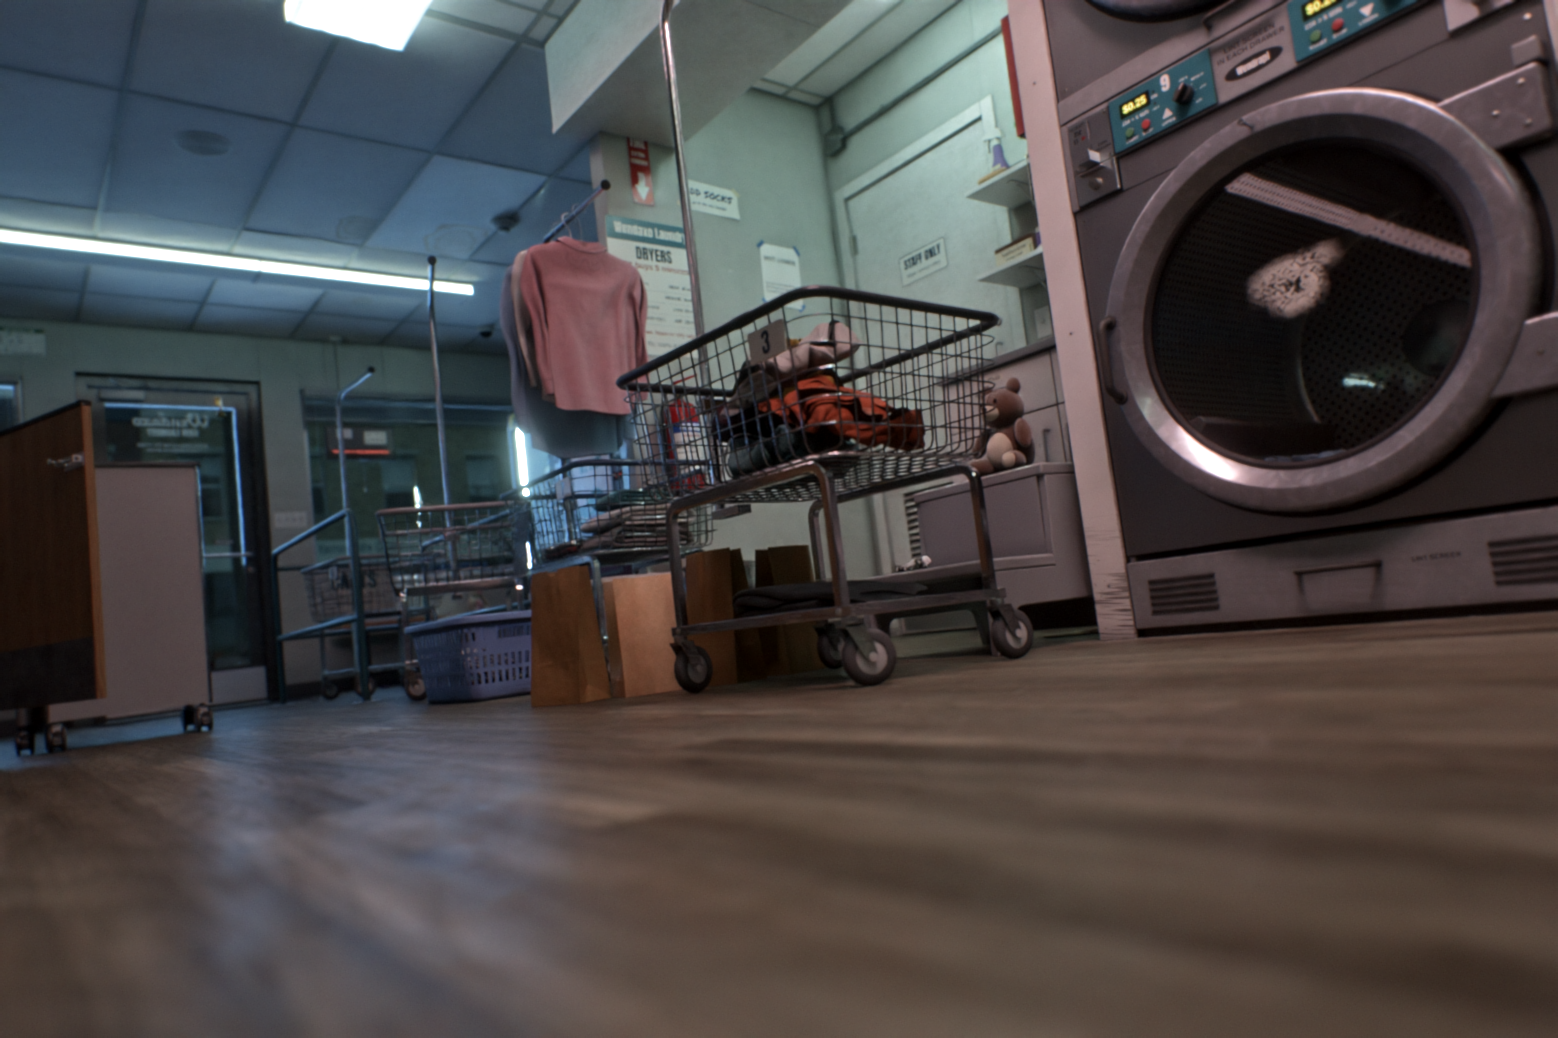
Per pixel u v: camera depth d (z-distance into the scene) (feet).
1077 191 7.478
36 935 1.954
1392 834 1.526
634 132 13.384
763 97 15.098
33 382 20.431
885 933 1.334
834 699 5.078
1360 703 2.877
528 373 11.426
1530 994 0.950
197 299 20.589
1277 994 1.009
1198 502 6.852
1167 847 1.594
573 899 1.709
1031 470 7.630
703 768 3.125
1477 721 2.387
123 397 21.478
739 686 7.111
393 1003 1.297
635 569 12.307
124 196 16.030
